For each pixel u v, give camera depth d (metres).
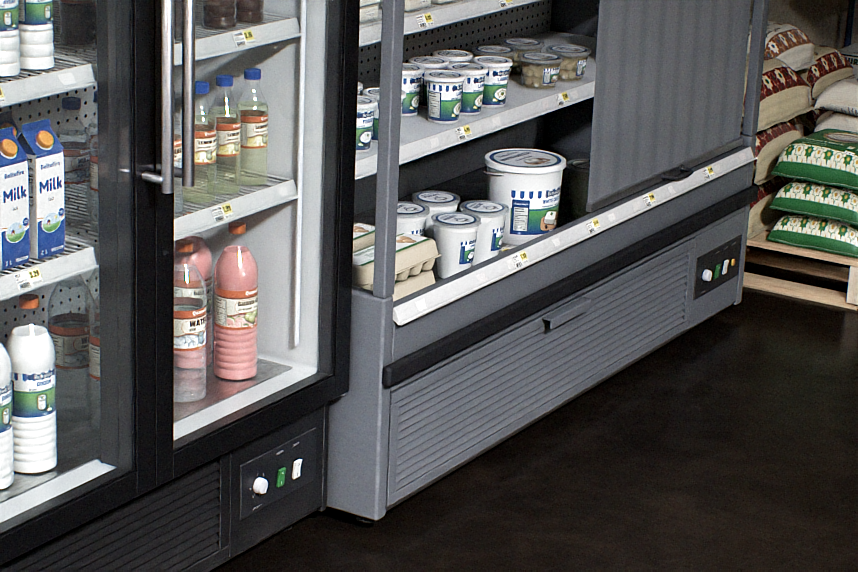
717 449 4.860
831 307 5.943
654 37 5.083
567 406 5.091
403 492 4.372
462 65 4.842
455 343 4.398
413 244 4.492
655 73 5.126
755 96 5.624
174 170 3.553
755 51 5.590
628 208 5.049
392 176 4.083
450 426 4.497
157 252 3.599
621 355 5.207
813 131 6.798
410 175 5.400
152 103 3.507
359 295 4.181
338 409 4.281
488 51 5.181
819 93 6.786
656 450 4.838
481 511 4.461
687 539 4.366
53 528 3.503
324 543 4.273
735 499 4.581
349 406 4.263
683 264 5.445
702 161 5.454
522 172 4.939
